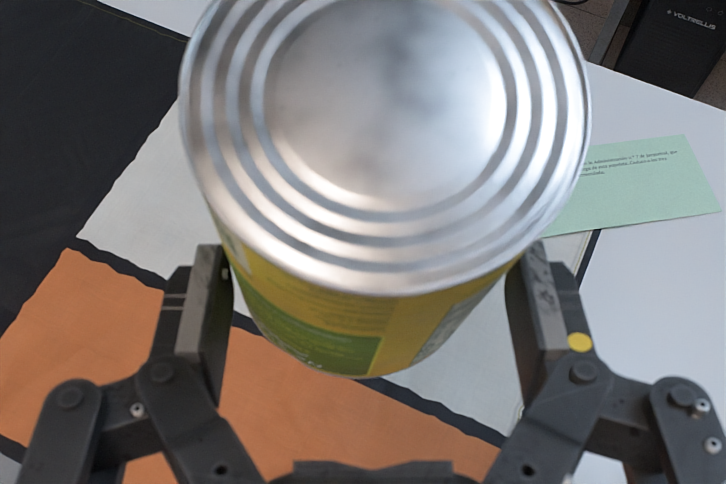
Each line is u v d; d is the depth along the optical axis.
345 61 0.138
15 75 0.568
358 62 0.138
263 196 0.131
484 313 0.488
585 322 0.169
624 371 0.473
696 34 1.387
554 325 0.164
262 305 0.178
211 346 0.170
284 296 0.149
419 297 0.130
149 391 0.155
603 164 0.541
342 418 0.455
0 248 0.502
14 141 0.541
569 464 0.134
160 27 0.592
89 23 0.592
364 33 0.139
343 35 0.139
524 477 0.132
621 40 1.604
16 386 0.460
